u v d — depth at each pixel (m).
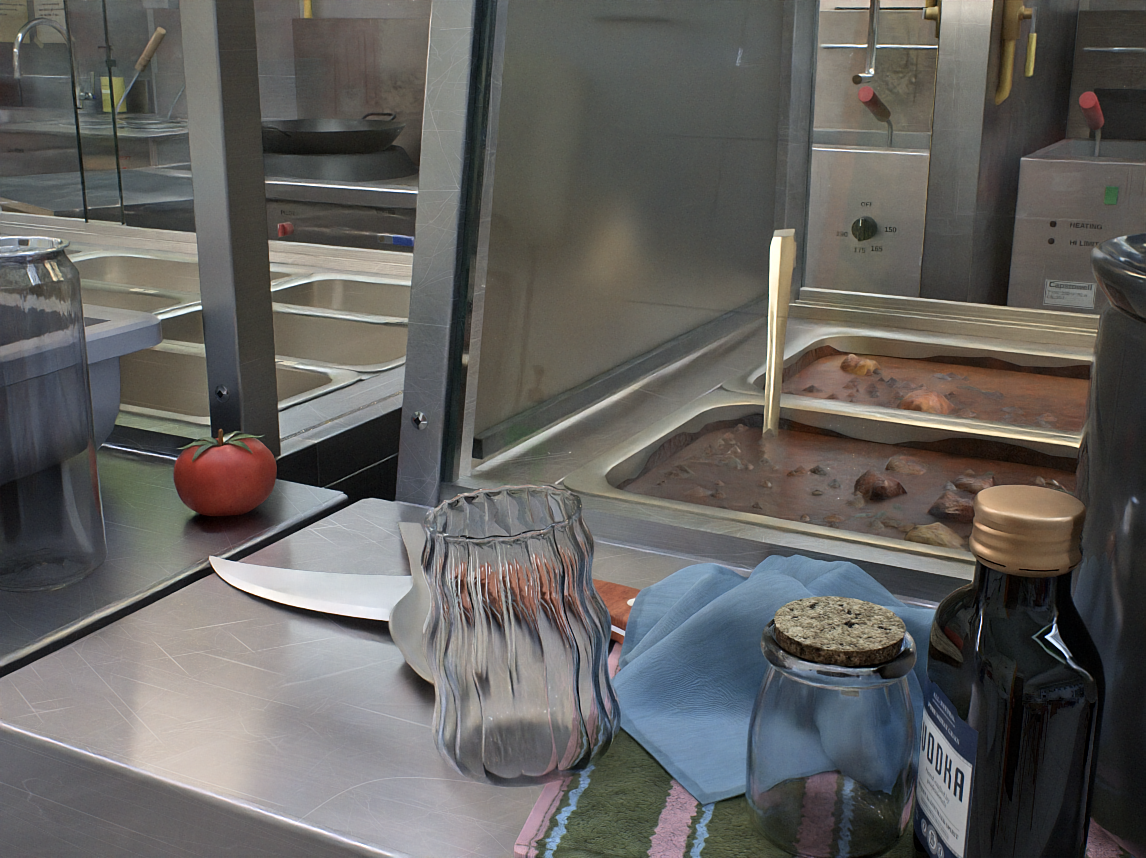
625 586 0.654
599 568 0.722
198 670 0.607
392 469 1.023
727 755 0.529
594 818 0.489
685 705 0.558
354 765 0.530
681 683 0.560
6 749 0.560
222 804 0.507
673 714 0.557
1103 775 0.455
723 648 0.559
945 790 0.416
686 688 0.559
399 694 0.586
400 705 0.577
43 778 0.553
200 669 0.608
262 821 0.498
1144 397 0.419
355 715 0.568
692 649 0.561
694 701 0.558
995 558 0.393
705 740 0.540
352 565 0.724
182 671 0.606
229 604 0.676
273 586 0.686
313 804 0.504
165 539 0.760
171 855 0.527
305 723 0.562
